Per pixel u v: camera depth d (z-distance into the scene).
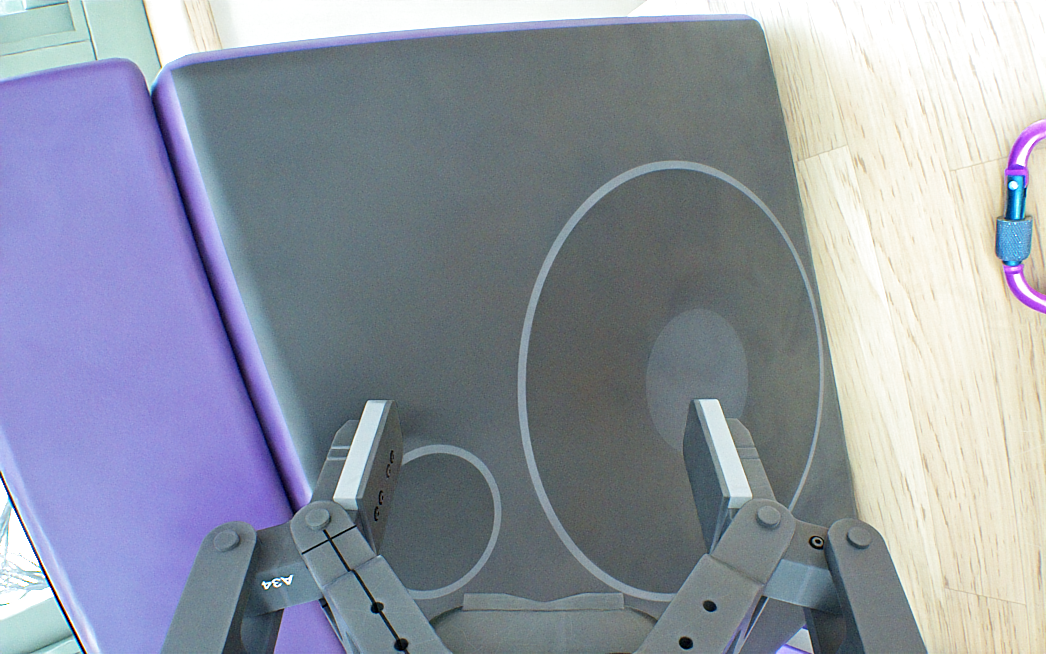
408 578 0.188
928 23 0.235
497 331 0.204
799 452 0.294
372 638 0.105
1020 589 0.276
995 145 0.231
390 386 0.184
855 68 0.266
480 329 0.200
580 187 0.222
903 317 0.287
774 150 0.282
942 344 0.275
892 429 0.310
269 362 0.167
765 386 0.279
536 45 0.211
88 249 0.142
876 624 0.112
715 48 0.260
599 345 0.227
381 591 0.113
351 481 0.143
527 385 0.210
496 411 0.204
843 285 0.307
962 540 0.295
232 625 0.112
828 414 0.307
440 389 0.193
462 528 0.197
